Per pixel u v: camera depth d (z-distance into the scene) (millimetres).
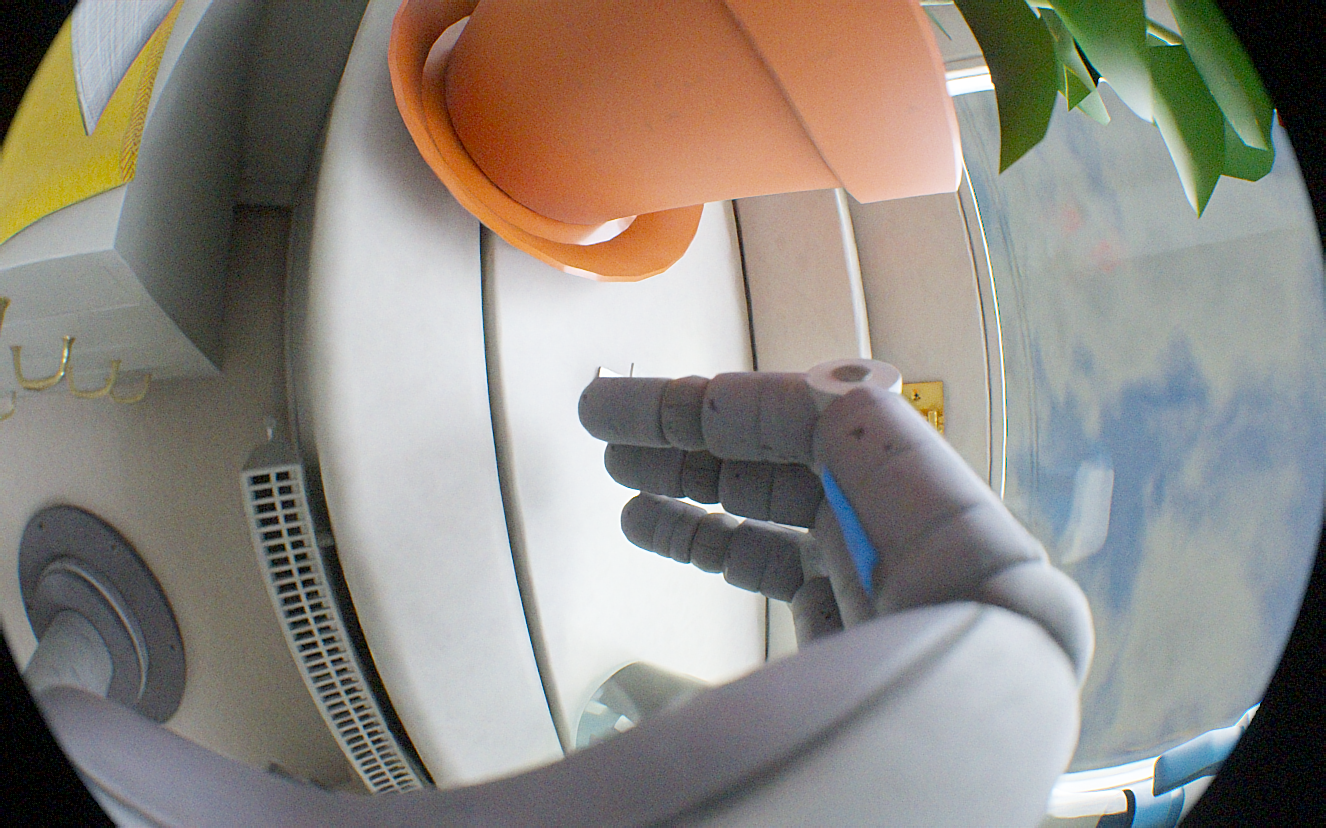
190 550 489
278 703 549
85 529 246
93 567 240
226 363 608
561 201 98
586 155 78
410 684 75
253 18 189
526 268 111
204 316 358
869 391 58
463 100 79
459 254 95
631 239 132
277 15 236
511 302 107
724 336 189
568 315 122
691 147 68
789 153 63
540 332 114
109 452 351
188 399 531
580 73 59
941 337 172
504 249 106
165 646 345
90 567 230
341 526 73
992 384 159
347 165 72
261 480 293
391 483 80
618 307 138
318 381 73
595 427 87
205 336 369
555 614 110
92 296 99
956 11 126
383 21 71
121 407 388
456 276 95
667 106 60
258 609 590
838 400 61
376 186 78
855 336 176
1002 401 156
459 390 95
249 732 452
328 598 322
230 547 571
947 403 173
